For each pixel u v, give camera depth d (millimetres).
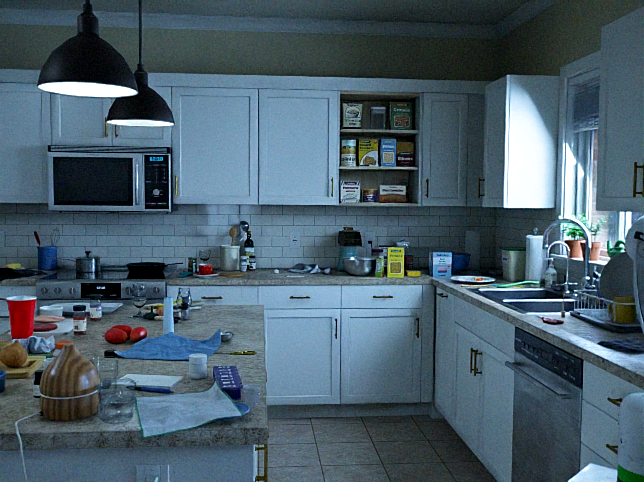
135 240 4686
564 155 3813
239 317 2798
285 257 4791
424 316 4267
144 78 2581
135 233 4683
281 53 4709
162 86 4341
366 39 4757
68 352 1513
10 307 2203
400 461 3620
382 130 4529
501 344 3054
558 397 2342
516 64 4545
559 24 3893
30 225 4615
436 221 4874
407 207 4848
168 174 4283
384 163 4590
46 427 1443
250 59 4692
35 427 1442
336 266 4827
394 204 4536
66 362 1499
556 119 3872
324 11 4472
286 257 4791
